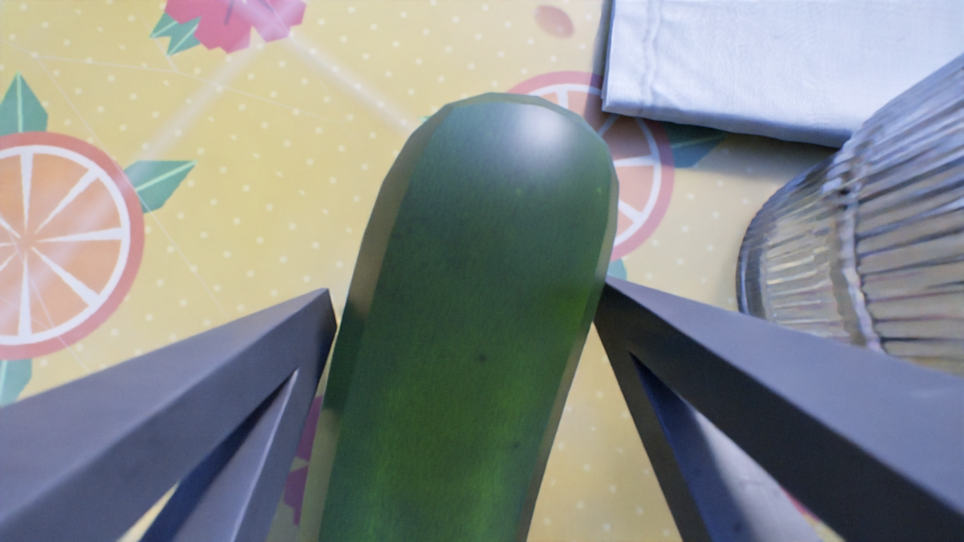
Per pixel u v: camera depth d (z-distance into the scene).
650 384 0.079
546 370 0.080
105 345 0.123
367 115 0.132
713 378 0.059
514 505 0.083
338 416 0.082
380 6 0.137
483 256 0.073
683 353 0.065
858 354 0.054
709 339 0.062
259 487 0.071
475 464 0.078
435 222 0.074
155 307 0.125
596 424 0.122
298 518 0.119
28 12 0.135
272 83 0.133
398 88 0.134
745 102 0.126
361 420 0.079
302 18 0.136
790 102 0.127
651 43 0.131
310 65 0.134
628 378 0.085
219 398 0.061
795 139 0.129
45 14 0.135
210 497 0.069
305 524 0.086
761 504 0.066
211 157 0.130
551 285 0.076
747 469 0.069
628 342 0.083
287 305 0.085
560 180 0.075
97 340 0.123
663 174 0.131
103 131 0.131
